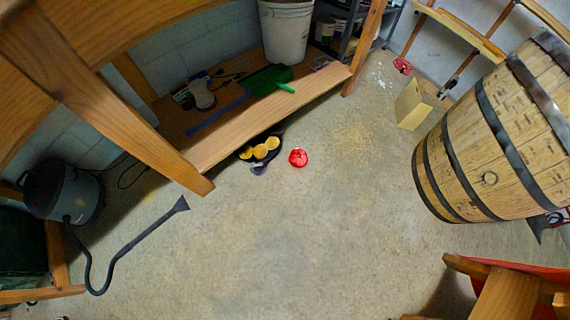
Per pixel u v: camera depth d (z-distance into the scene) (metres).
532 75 0.192
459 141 0.506
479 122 0.406
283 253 0.720
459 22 0.660
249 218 0.785
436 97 1.110
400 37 1.225
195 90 0.671
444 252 0.670
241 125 0.747
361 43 0.722
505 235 0.649
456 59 0.931
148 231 0.718
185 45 0.768
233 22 0.837
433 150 0.678
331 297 0.634
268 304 0.628
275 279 0.674
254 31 0.971
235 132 0.732
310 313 0.608
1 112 0.086
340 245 0.727
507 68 0.281
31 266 0.390
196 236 0.748
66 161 0.641
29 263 0.386
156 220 0.774
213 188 0.830
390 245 0.713
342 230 0.755
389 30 1.262
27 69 0.097
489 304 0.265
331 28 1.081
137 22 0.186
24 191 0.359
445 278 0.613
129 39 0.197
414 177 0.835
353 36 1.186
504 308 0.211
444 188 0.618
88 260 0.609
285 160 0.904
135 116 0.314
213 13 0.720
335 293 0.641
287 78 0.833
